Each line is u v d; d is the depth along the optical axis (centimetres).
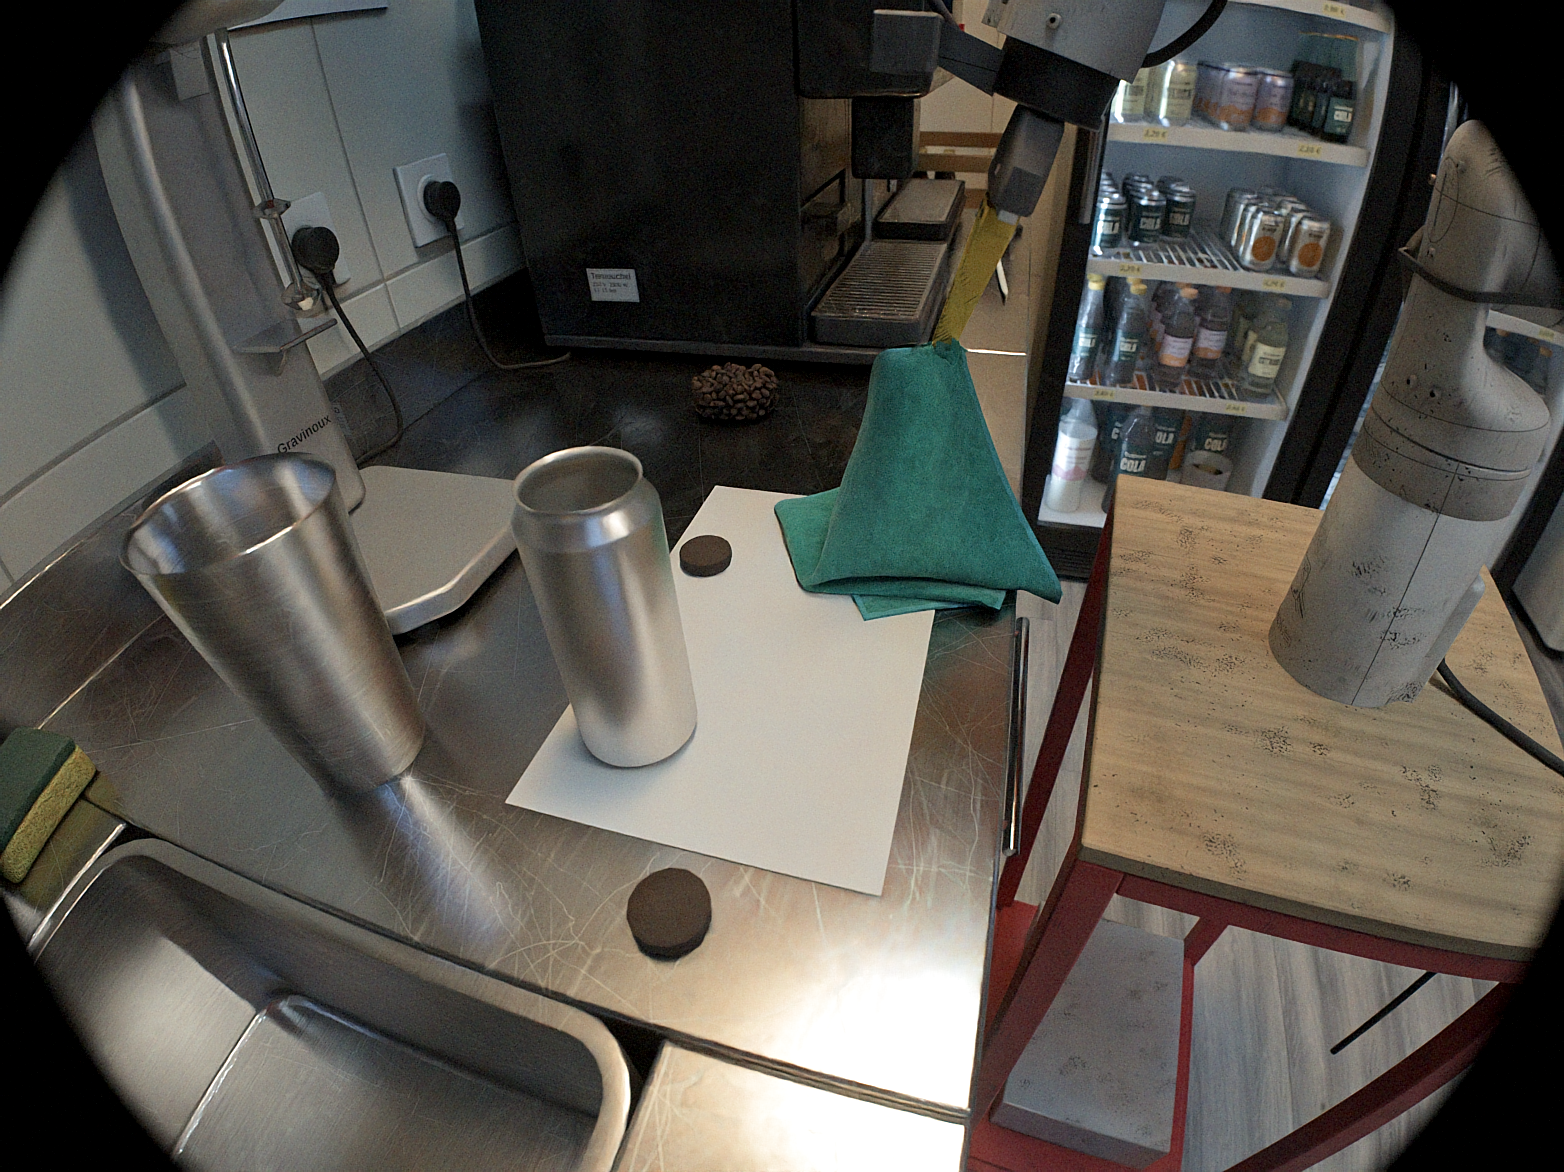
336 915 33.5
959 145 172.6
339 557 32.4
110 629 47.9
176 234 38.5
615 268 79.6
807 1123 26.2
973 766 39.0
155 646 49.5
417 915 33.4
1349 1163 84.8
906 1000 29.8
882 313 77.1
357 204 66.1
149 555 30.8
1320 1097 93.6
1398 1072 41.7
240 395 45.2
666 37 63.3
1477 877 32.3
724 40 62.4
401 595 48.0
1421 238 33.2
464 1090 43.0
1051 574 49.1
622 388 80.1
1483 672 43.2
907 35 30.4
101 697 45.4
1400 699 41.9
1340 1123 46.5
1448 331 29.4
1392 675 40.0
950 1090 26.9
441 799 38.7
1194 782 38.7
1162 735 41.4
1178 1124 82.7
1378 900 32.3
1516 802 35.3
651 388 79.7
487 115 80.9
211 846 36.3
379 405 71.1
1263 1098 95.1
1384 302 125.3
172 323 41.8
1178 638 47.5
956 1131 25.7
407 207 71.4
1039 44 31.6
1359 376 135.1
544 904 33.8
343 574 32.8
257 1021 45.8
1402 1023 99.7
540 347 91.7
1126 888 37.4
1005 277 106.3
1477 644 45.2
